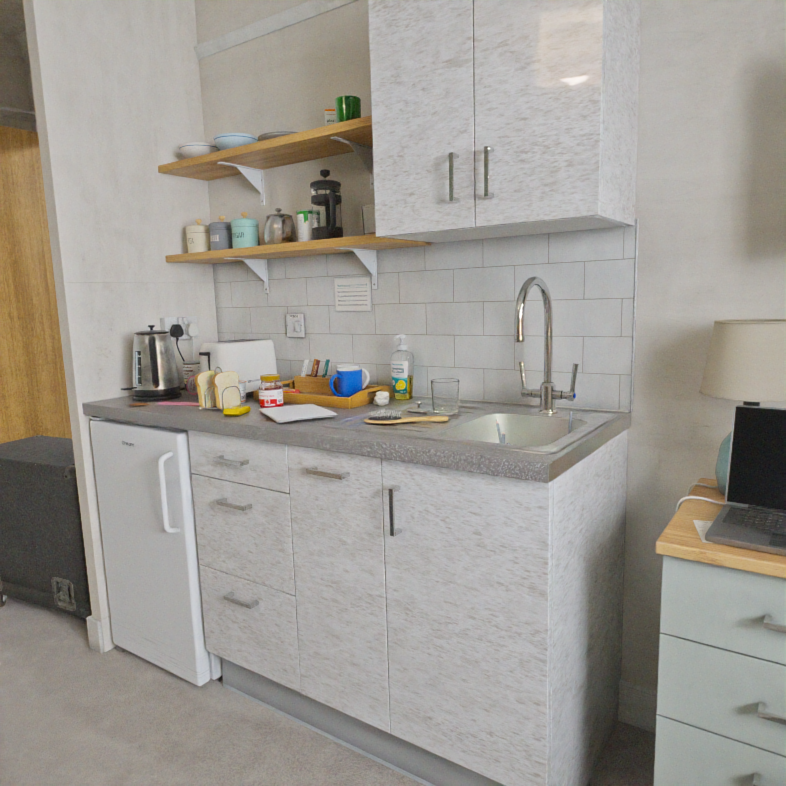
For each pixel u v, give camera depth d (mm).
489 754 1391
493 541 1306
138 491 2000
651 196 1564
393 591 1481
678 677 1214
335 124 1806
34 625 2442
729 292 1498
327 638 1632
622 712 1791
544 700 1292
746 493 1319
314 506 1589
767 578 1100
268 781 1612
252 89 2265
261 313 2394
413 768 1601
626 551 1732
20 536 2401
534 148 1412
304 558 1637
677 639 1204
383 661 1532
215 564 1859
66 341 2077
